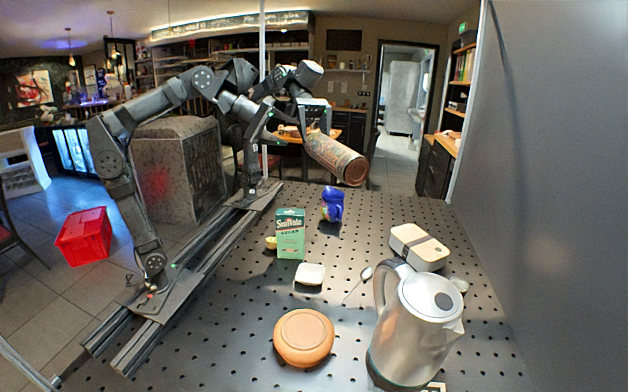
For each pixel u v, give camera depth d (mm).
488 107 865
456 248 887
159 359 455
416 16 3253
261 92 815
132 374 408
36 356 889
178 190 2066
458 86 2569
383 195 1302
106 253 1718
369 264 806
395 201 1242
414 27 3545
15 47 2823
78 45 3941
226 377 444
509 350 488
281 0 2939
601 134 338
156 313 513
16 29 2101
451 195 1236
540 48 519
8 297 1160
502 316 586
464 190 1065
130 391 376
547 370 373
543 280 465
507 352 484
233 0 2842
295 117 706
